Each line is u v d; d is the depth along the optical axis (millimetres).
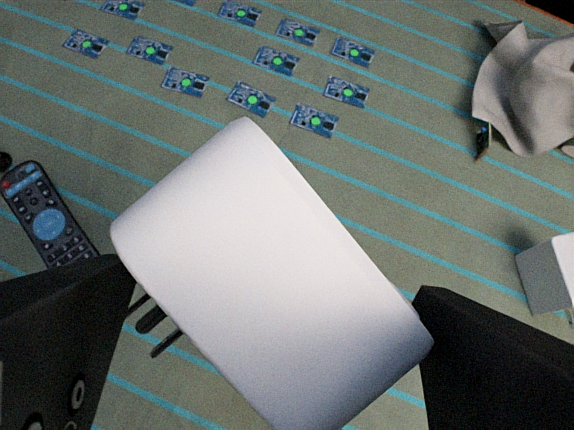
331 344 90
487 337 79
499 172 466
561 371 58
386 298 91
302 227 88
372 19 524
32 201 402
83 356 84
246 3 519
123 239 88
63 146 443
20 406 61
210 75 482
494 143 478
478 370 81
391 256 427
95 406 93
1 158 418
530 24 542
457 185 457
